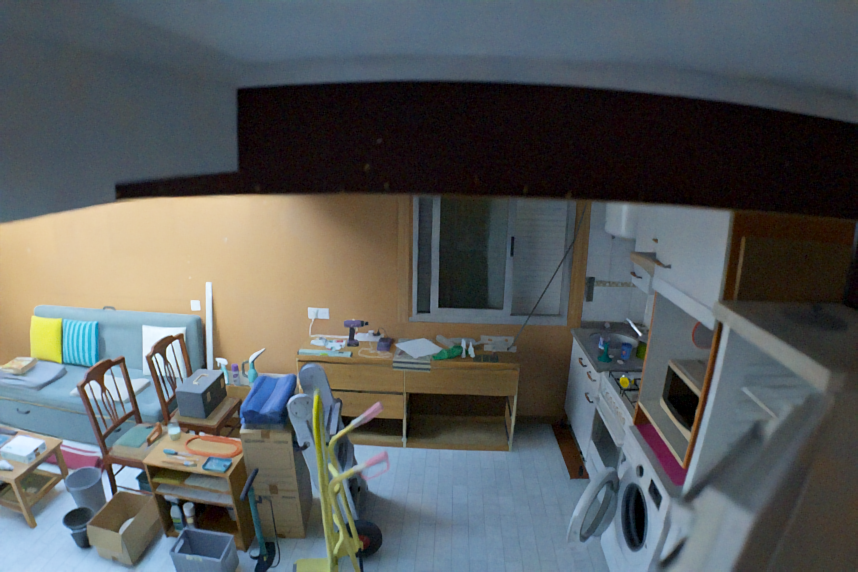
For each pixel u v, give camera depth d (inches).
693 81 47.95
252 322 150.99
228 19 33.30
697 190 52.59
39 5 21.70
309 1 30.55
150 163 37.77
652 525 72.64
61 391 127.33
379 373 132.62
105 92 30.76
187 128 43.37
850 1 20.09
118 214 145.16
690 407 74.09
